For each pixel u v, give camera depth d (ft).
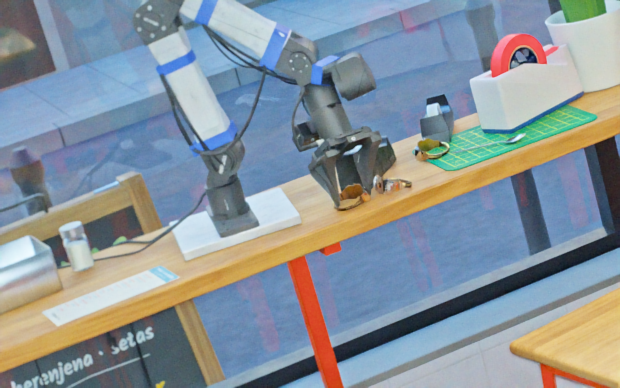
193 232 10.290
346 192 10.296
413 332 12.033
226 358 19.479
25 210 27.839
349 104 29.104
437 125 10.857
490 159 10.386
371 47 32.856
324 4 36.106
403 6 33.839
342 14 34.611
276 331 19.888
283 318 20.232
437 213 22.473
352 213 10.060
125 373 13.196
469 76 28.865
